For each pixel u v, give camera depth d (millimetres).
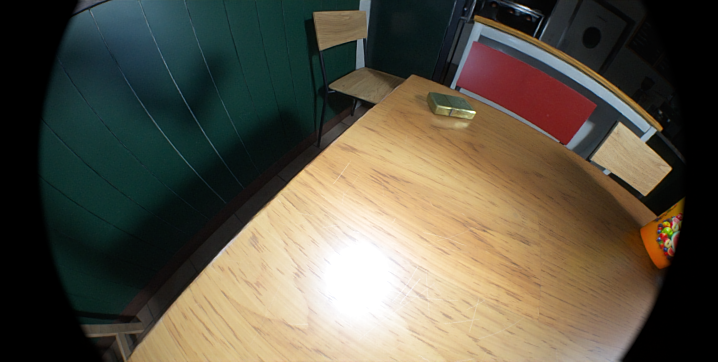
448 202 117
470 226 105
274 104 770
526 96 444
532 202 121
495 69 464
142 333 331
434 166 139
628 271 66
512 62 424
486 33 694
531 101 440
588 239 94
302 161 1095
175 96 387
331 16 682
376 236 98
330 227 100
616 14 934
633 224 100
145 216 400
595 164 678
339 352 58
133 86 268
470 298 75
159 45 284
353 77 950
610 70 1410
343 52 1009
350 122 1407
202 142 534
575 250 89
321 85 998
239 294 69
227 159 667
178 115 419
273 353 54
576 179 147
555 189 133
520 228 104
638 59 969
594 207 119
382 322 68
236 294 68
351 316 70
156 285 467
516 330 61
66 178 154
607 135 315
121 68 223
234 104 591
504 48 857
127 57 226
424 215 109
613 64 1329
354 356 57
